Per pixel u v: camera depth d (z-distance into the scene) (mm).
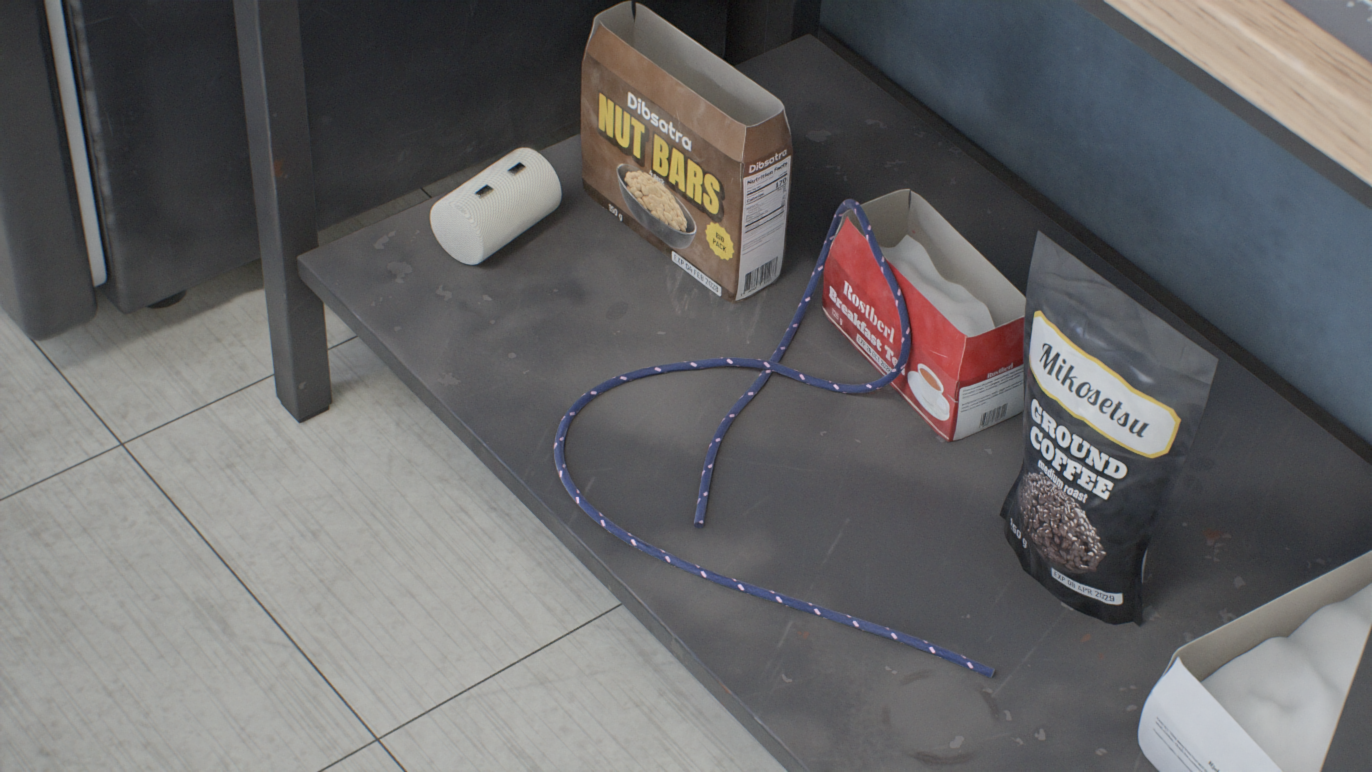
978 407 1490
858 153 1692
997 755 1335
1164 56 862
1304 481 1500
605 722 1518
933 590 1416
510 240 1585
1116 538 1361
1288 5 784
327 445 1667
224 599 1565
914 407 1516
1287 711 1330
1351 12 778
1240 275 1624
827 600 1405
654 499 1451
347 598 1573
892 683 1365
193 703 1506
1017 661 1383
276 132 1505
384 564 1596
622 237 1613
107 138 1586
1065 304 1320
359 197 1767
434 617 1567
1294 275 1584
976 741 1341
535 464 1464
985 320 1526
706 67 1548
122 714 1496
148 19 1551
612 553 1418
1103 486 1340
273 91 1484
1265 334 1630
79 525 1600
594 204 1635
